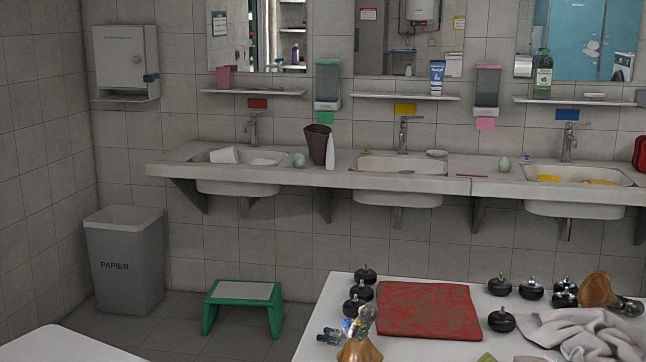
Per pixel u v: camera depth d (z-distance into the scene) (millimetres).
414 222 3020
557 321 1240
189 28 2983
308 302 3249
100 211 3167
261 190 2679
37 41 2753
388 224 3049
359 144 2970
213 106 3065
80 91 3106
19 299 2732
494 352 1206
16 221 2683
